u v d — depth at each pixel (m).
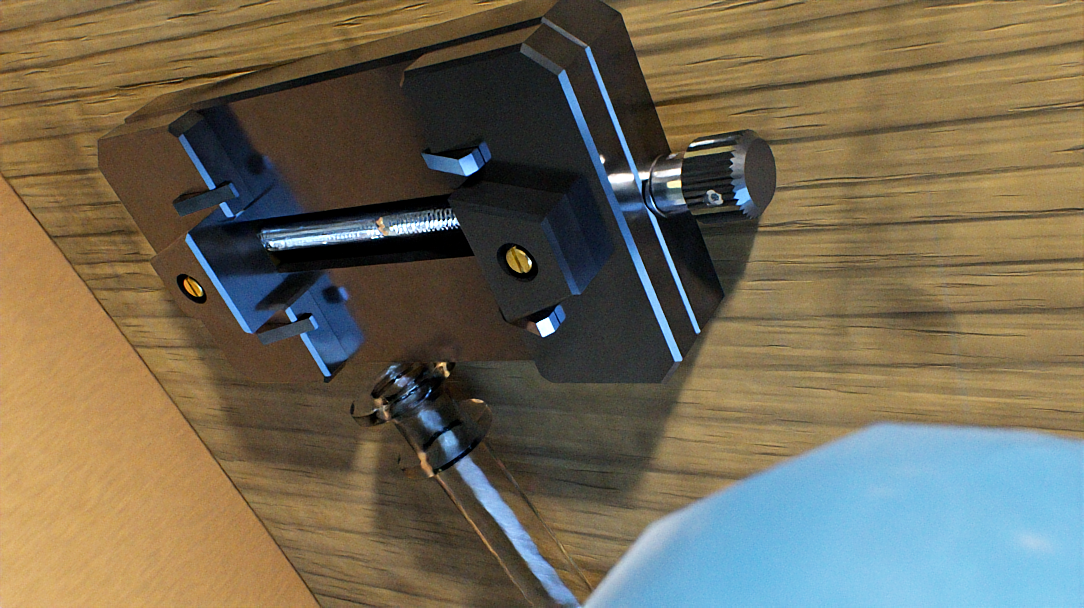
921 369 0.129
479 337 0.152
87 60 0.171
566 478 0.177
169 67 0.163
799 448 0.147
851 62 0.111
